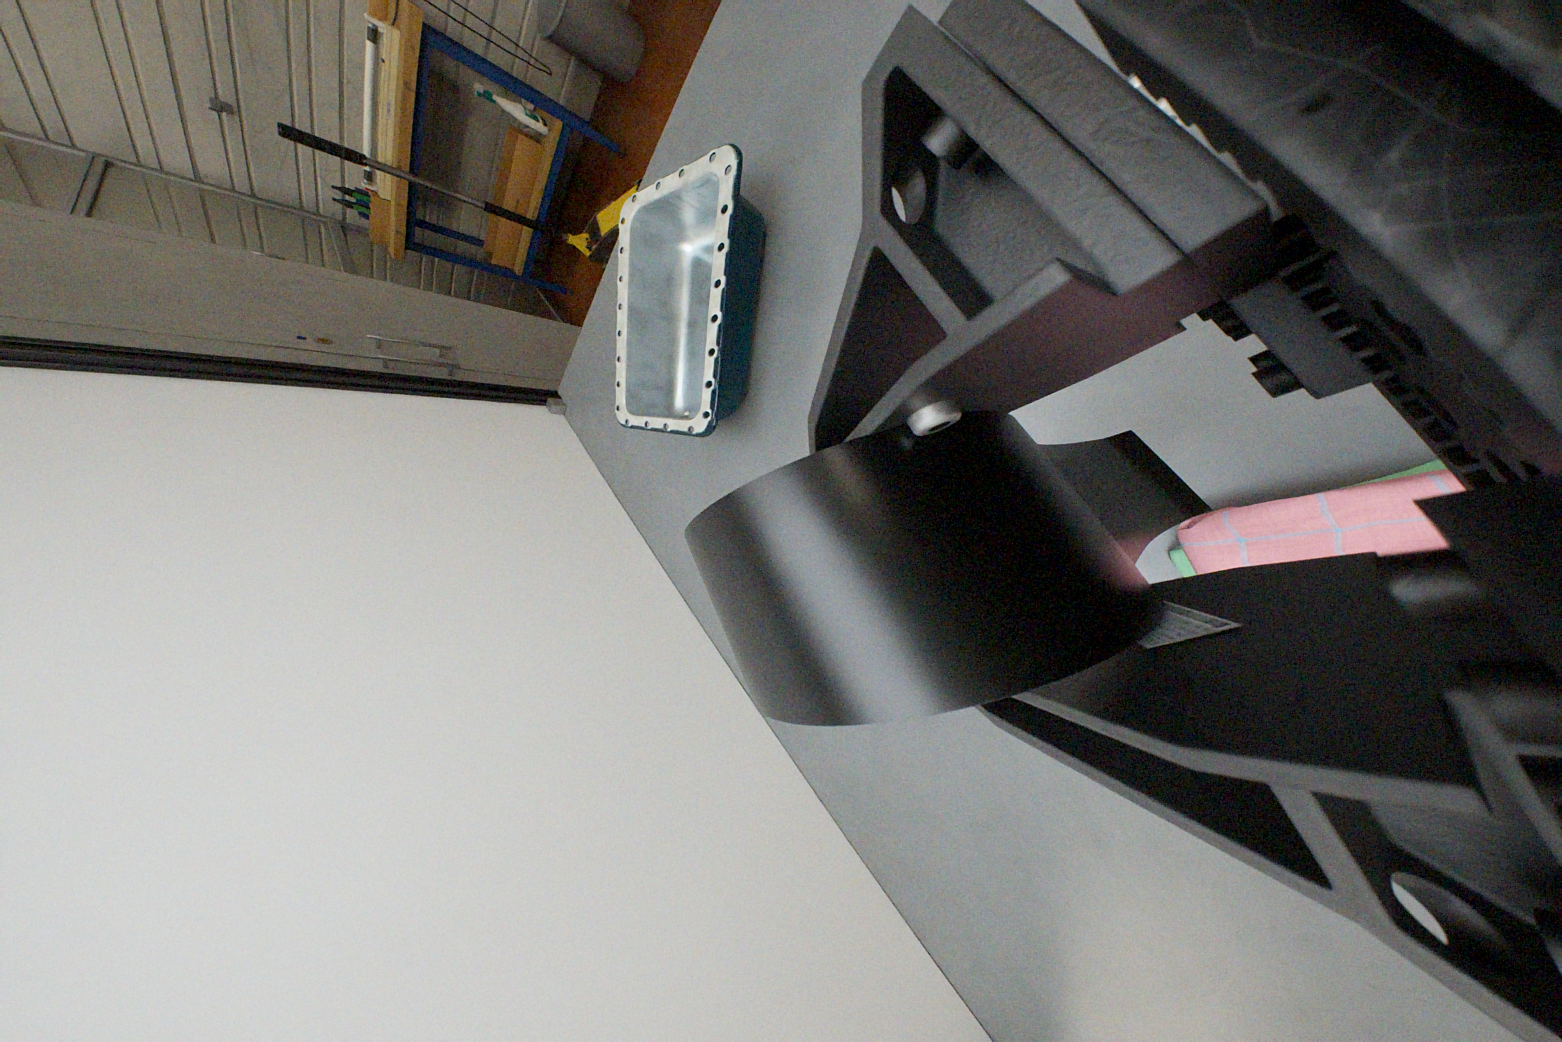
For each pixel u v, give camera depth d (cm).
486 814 32.6
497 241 183.7
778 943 36.3
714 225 42.2
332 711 32.0
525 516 56.3
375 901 26.0
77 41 102.3
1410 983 19.4
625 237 42.1
